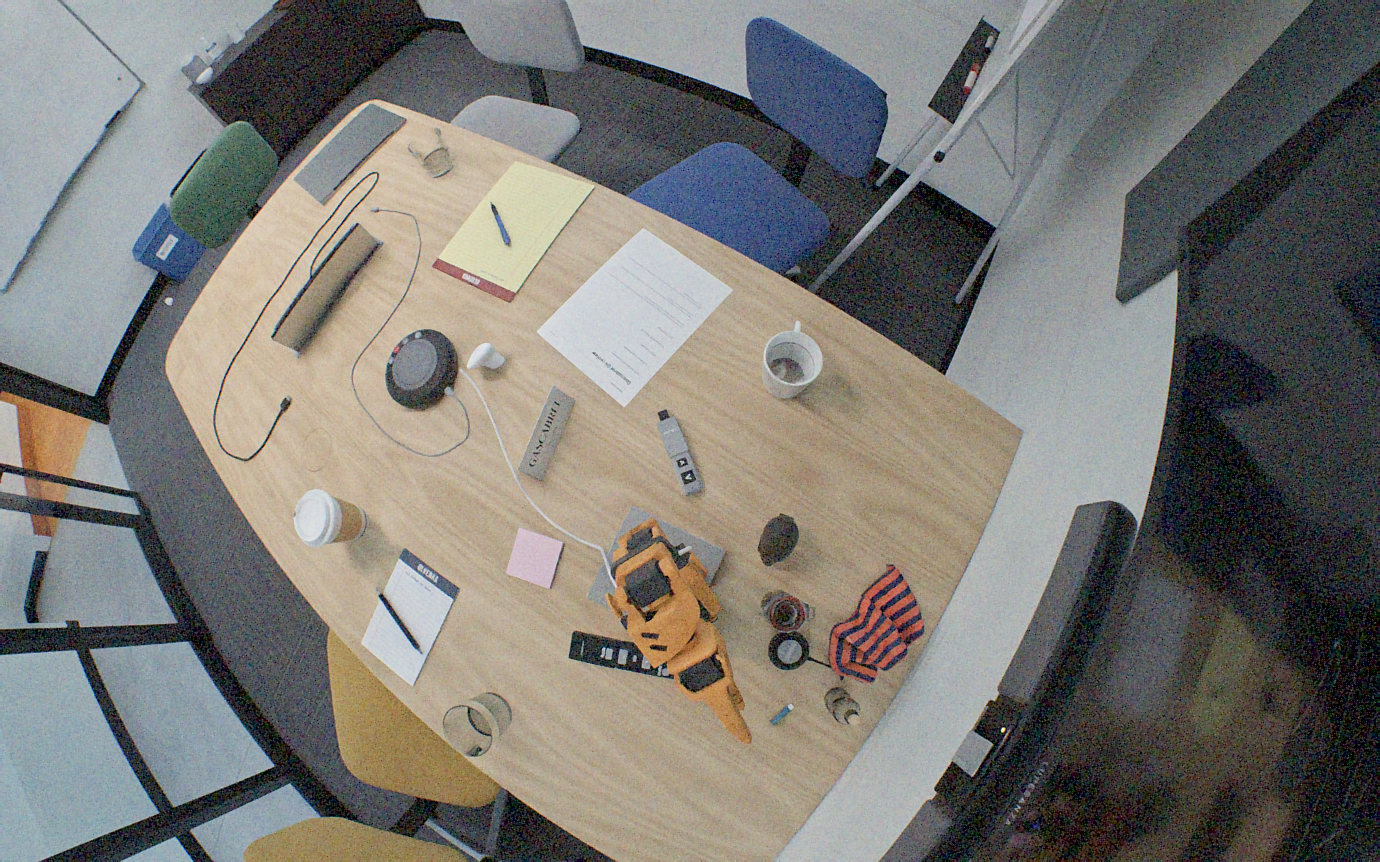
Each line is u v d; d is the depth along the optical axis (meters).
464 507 0.713
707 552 0.676
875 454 0.725
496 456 0.734
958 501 0.702
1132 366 0.488
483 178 0.889
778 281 0.806
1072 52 0.836
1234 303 0.240
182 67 1.180
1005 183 1.392
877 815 0.455
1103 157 0.827
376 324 0.804
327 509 0.596
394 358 0.749
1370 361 0.098
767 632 0.660
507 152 0.907
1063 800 0.191
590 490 0.719
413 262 0.838
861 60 1.319
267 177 1.174
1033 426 0.707
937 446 0.726
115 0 0.633
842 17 1.201
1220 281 0.264
